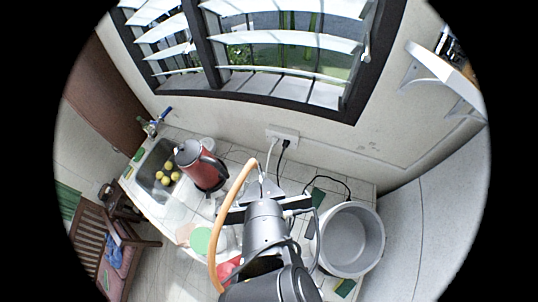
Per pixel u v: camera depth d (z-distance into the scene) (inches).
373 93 9.87
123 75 19.06
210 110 21.19
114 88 18.48
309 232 14.46
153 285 31.91
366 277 14.60
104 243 26.26
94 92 13.65
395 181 18.48
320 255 11.93
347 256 14.34
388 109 10.27
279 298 2.24
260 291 2.61
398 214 14.72
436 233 6.93
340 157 19.55
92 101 13.87
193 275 37.66
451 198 6.47
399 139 12.16
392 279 9.58
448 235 5.31
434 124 8.19
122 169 42.08
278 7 9.00
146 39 12.69
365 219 15.46
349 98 12.85
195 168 17.10
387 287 9.46
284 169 24.34
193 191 22.76
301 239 18.00
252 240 4.61
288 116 16.75
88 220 23.34
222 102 18.58
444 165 8.41
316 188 21.17
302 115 15.78
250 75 18.37
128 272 24.05
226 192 22.54
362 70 9.14
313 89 15.54
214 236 3.10
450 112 6.03
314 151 20.80
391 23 4.62
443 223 6.52
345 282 13.00
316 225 6.68
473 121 4.53
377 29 5.56
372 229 14.16
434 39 3.40
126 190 22.77
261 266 4.05
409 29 4.16
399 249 11.42
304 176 23.41
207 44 12.25
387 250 13.62
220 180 22.48
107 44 10.68
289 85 16.16
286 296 2.23
